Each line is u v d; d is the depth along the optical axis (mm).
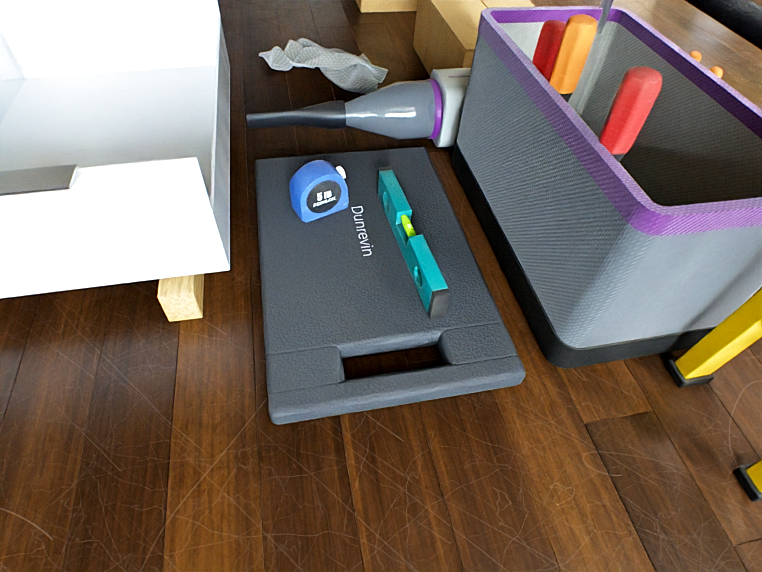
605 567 406
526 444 474
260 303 572
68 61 777
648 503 442
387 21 1126
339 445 465
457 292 560
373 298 549
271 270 569
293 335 511
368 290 556
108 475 436
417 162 721
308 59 902
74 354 515
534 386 517
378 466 454
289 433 470
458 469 455
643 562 409
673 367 525
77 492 425
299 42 930
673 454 474
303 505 428
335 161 713
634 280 415
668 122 573
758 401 516
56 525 406
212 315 557
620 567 406
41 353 514
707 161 526
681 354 552
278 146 779
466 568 401
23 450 446
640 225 369
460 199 713
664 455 473
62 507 416
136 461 445
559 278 490
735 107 483
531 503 438
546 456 467
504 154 578
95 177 413
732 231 387
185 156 659
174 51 799
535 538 419
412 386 479
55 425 463
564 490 447
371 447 465
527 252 551
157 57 801
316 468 450
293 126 819
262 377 508
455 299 553
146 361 514
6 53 746
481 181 656
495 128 593
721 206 364
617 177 382
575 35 430
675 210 357
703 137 527
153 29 767
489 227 644
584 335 480
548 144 479
